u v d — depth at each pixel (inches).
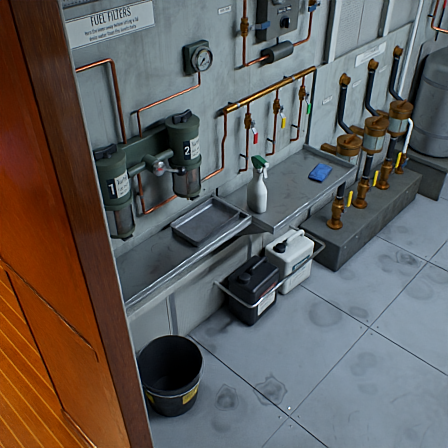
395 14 101.12
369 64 99.92
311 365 90.12
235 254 95.89
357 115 106.90
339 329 96.55
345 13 86.98
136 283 65.48
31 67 27.92
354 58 94.77
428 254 113.37
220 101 71.12
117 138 59.94
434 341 94.16
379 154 129.11
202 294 93.28
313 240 108.74
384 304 101.55
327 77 90.42
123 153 55.45
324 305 101.44
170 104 64.01
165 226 74.46
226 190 82.31
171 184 71.19
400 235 118.72
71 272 40.59
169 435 79.87
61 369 64.99
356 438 79.29
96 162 53.98
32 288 54.06
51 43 28.17
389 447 78.10
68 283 43.32
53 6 27.31
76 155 32.90
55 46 28.43
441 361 90.63
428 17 111.78
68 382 65.90
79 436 79.76
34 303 57.22
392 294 103.72
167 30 58.31
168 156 61.94
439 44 126.24
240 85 72.87
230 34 66.53
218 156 76.54
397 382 87.25
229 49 67.69
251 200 78.64
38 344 68.15
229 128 75.48
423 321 97.99
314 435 79.72
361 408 83.38
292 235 99.95
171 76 61.99
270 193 83.49
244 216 75.92
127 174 58.65
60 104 30.33
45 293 51.09
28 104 30.01
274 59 71.91
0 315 99.86
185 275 83.09
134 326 81.46
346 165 89.68
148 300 79.61
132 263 68.51
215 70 67.47
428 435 79.61
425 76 118.65
